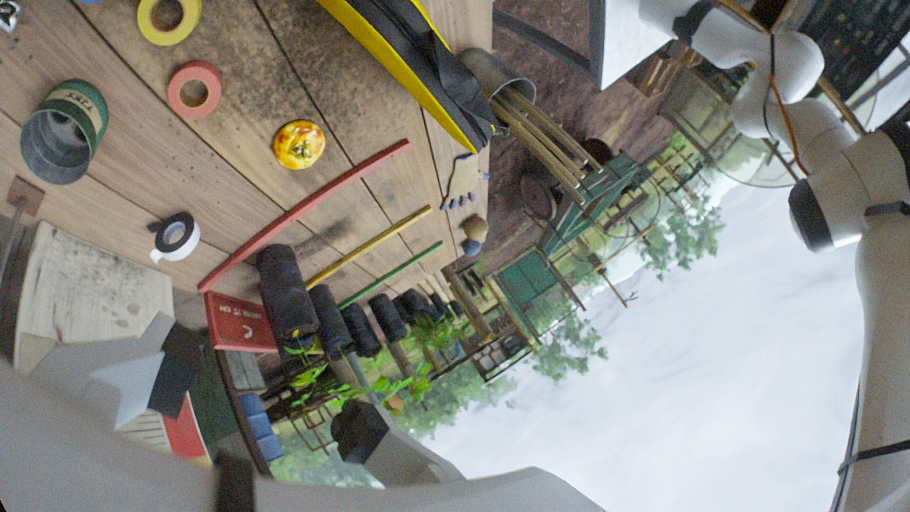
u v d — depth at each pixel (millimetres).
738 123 340
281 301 406
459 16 296
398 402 755
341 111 333
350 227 570
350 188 475
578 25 1288
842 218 111
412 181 569
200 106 180
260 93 236
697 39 318
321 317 626
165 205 237
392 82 341
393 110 387
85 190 123
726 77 2796
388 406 824
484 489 52
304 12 192
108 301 169
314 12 198
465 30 322
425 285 2012
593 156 2844
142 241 235
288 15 184
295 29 202
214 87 178
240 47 178
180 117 187
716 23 263
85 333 117
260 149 295
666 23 352
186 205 265
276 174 345
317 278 630
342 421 76
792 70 184
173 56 131
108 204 161
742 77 3083
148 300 245
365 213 563
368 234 633
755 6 749
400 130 431
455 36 324
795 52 162
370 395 1508
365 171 442
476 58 342
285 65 230
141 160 173
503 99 393
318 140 333
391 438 72
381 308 961
